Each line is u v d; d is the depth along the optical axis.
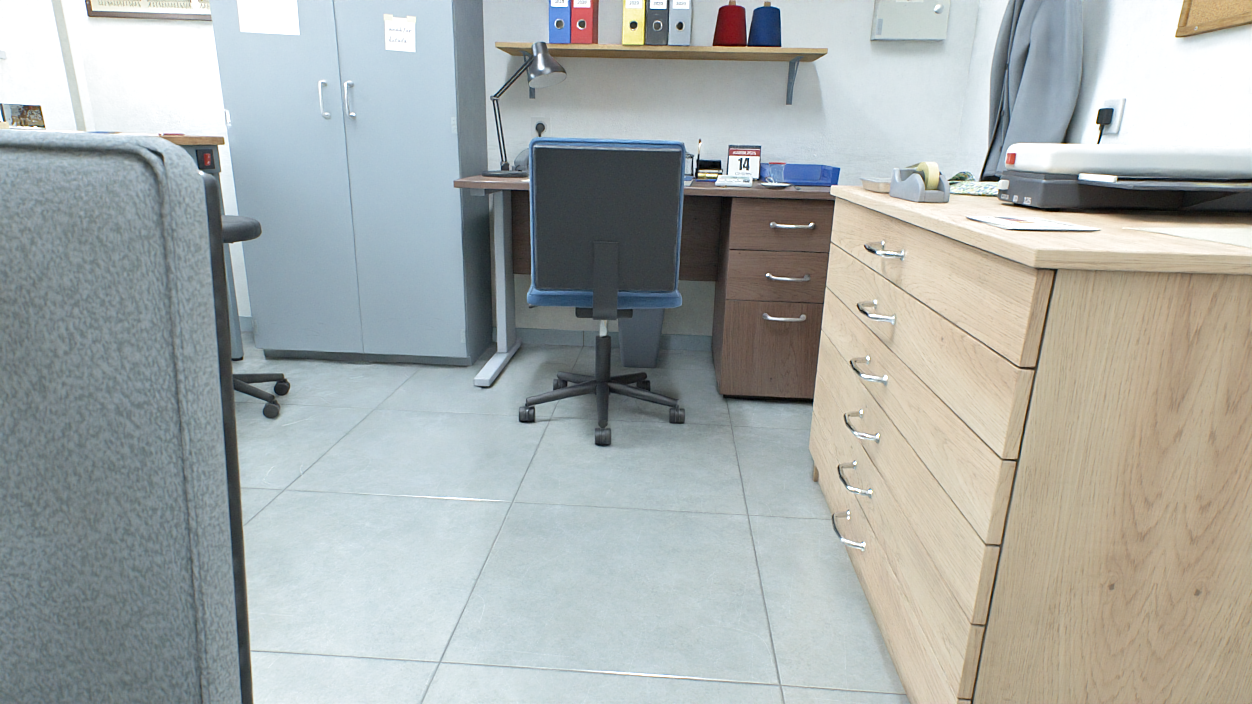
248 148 2.725
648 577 1.578
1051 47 2.061
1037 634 0.938
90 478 0.429
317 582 1.533
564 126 3.042
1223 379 0.830
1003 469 0.879
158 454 0.421
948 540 1.025
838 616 1.467
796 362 2.575
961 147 2.917
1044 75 2.071
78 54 3.077
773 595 1.528
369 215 2.767
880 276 1.411
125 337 0.409
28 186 0.402
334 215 2.776
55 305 0.409
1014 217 1.075
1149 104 1.779
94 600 0.447
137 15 3.014
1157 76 1.755
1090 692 0.957
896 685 1.287
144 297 0.405
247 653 0.504
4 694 0.473
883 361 1.366
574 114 3.026
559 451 2.192
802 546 1.715
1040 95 2.077
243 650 0.501
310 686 1.249
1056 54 2.057
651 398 2.423
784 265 2.480
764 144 3.011
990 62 2.688
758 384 2.607
